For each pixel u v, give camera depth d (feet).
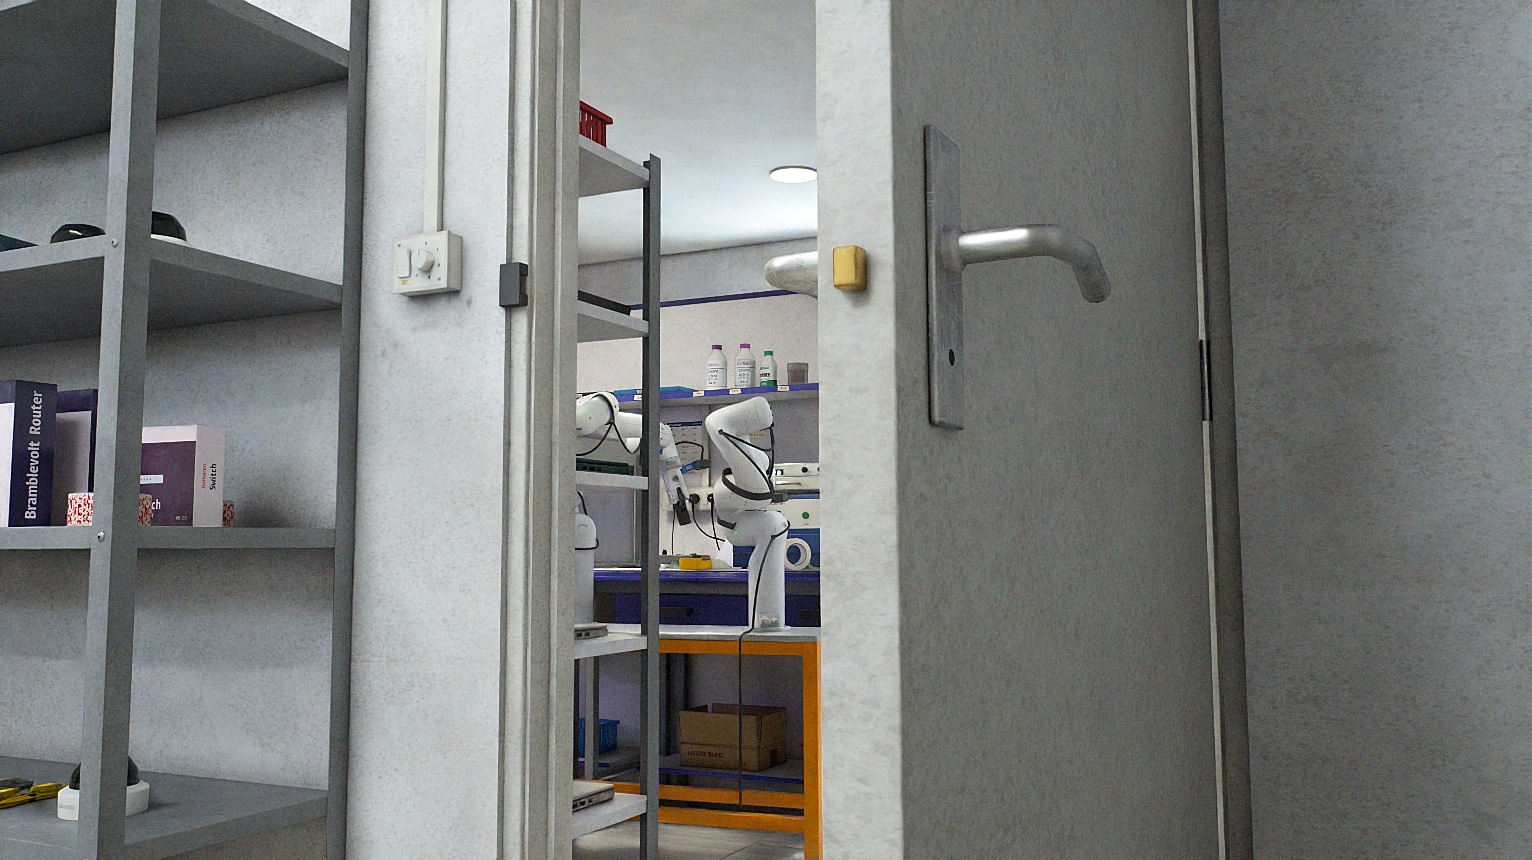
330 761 5.866
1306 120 4.354
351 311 6.122
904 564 1.876
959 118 2.211
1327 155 4.315
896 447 1.875
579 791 6.707
